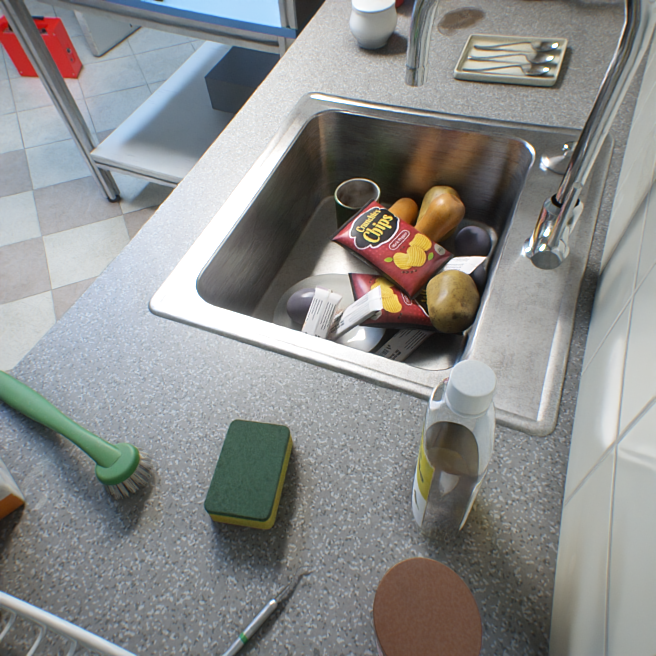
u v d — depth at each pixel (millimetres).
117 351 670
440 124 905
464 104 936
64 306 1932
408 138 938
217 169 878
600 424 473
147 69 2869
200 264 748
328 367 632
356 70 1026
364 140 974
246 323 680
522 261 712
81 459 588
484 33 1062
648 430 359
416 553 509
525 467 551
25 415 610
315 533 524
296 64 1052
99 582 515
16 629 500
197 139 2088
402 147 955
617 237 655
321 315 808
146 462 580
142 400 625
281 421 597
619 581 344
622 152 828
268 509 508
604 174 798
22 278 2025
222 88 2106
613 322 536
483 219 995
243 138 924
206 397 622
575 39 1019
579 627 399
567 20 1059
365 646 470
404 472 554
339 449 572
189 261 752
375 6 1006
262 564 511
